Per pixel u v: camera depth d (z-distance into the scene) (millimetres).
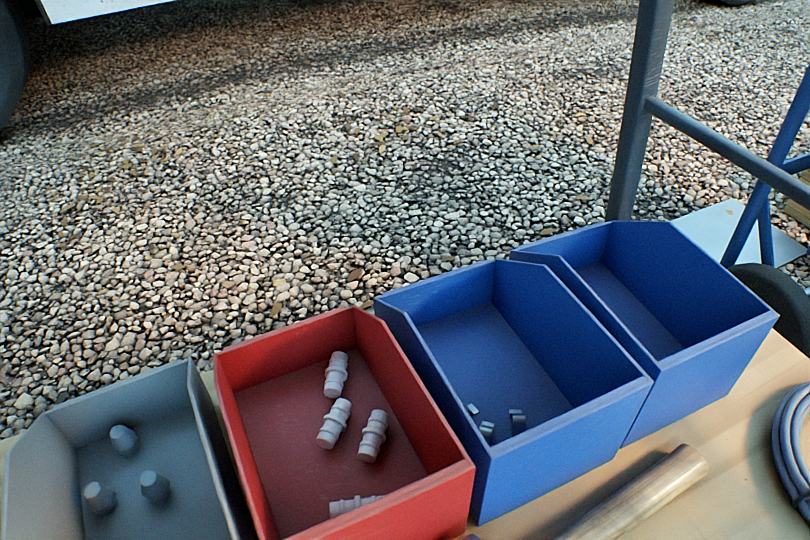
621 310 622
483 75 1732
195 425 517
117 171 1345
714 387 495
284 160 1357
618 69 1812
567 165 1305
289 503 457
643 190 1229
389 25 2176
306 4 2480
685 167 1299
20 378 849
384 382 520
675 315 577
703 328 540
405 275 1017
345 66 1832
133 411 500
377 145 1387
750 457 476
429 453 447
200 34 2196
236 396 543
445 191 1248
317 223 1147
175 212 1198
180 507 452
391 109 1564
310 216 1163
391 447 498
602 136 1444
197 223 1164
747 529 426
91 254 1100
